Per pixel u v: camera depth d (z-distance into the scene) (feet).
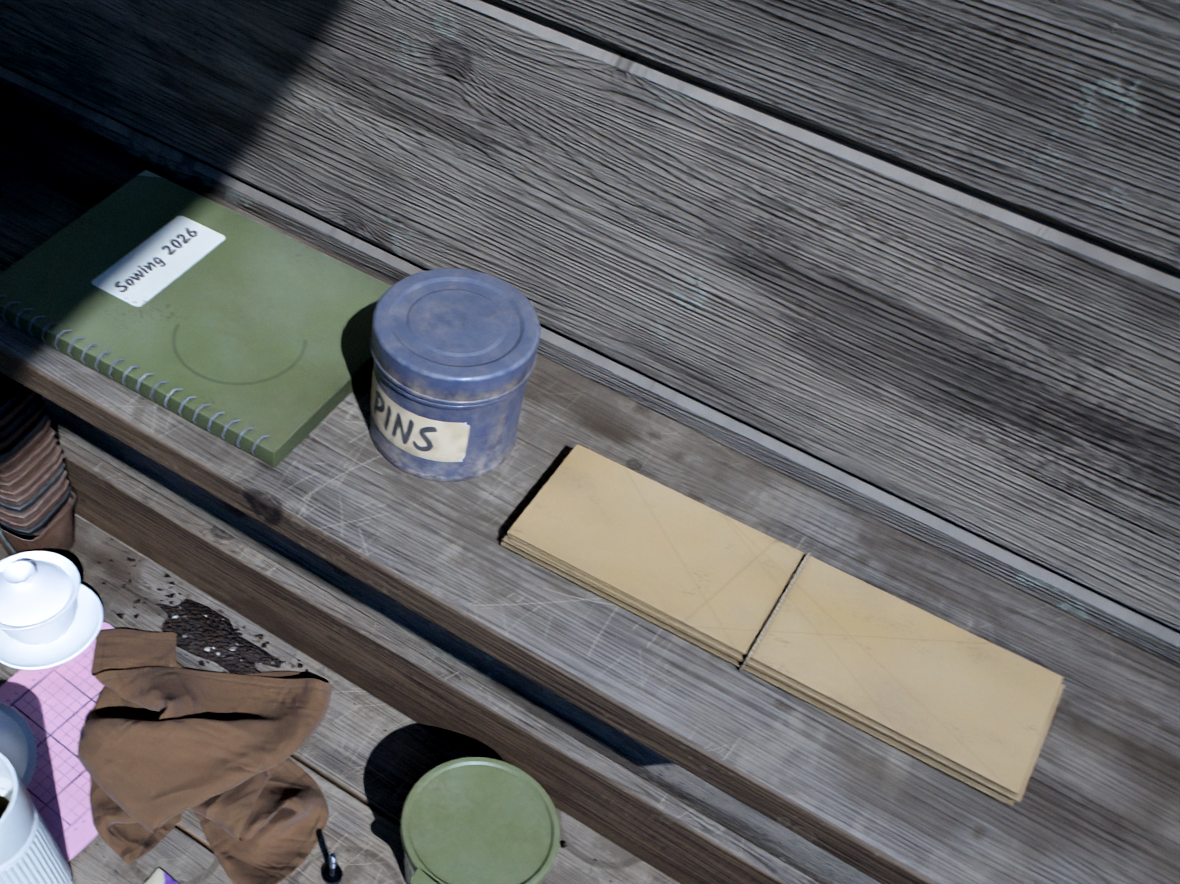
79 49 2.112
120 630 3.239
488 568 1.704
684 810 2.717
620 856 2.969
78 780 2.993
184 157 2.167
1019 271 1.411
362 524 1.738
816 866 2.677
